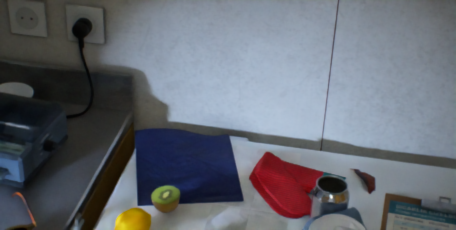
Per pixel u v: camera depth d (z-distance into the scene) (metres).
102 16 1.629
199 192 1.504
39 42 1.700
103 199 1.597
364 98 1.626
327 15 1.545
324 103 1.649
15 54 1.727
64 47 1.695
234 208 1.468
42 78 1.730
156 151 1.619
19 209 1.426
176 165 1.578
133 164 1.579
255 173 1.537
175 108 1.724
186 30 1.620
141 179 1.533
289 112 1.676
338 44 1.573
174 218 1.436
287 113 1.678
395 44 1.551
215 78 1.666
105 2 1.620
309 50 1.592
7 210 1.422
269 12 1.565
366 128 1.662
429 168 1.608
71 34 1.664
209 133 1.742
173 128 1.752
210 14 1.591
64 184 1.496
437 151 1.659
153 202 1.421
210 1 1.576
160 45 1.649
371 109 1.636
